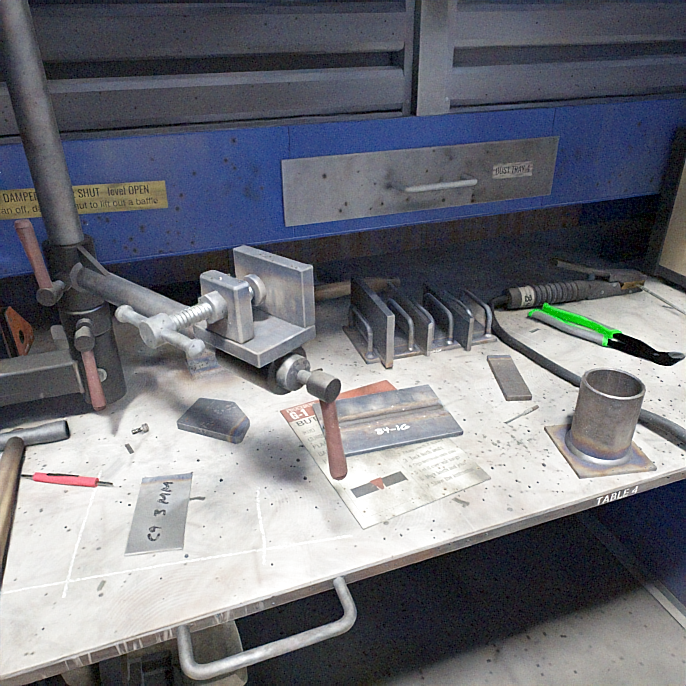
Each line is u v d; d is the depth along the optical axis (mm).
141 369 793
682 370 771
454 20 772
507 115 843
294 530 539
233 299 393
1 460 604
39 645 442
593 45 902
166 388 751
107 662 843
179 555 515
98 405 616
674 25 888
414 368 785
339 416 677
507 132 855
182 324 381
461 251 1175
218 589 484
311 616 1484
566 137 893
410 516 552
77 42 645
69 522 551
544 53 881
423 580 1575
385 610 1496
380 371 780
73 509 566
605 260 1120
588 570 1596
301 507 564
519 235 1256
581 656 1382
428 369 782
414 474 598
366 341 840
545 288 929
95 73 699
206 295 396
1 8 491
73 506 569
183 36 677
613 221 1333
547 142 882
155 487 587
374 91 779
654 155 965
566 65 859
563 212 1542
